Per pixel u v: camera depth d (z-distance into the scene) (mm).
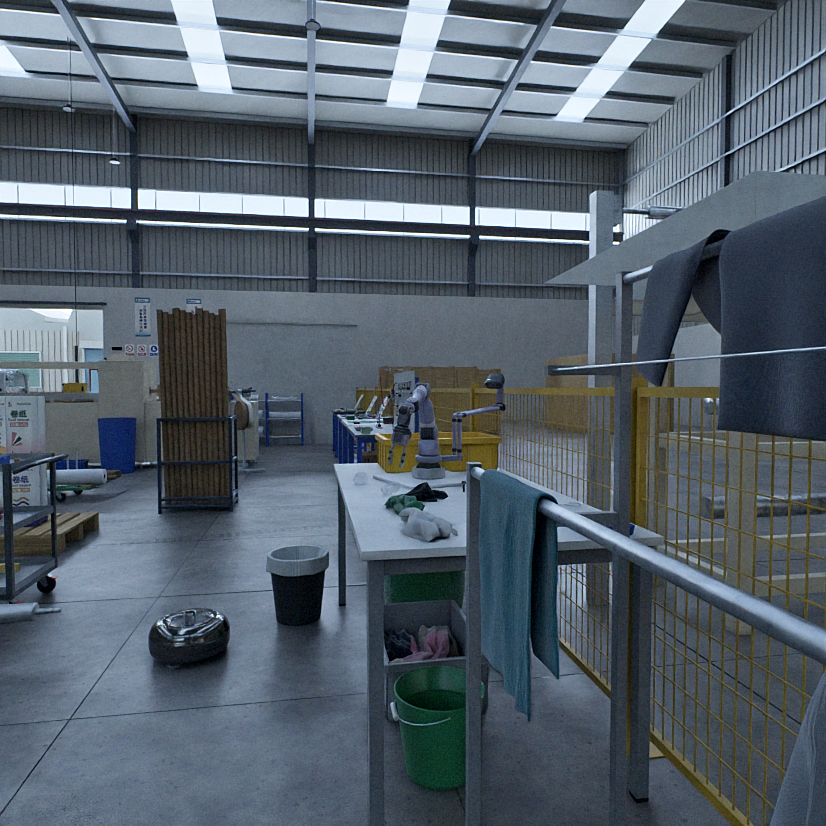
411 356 22254
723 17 15924
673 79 18710
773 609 491
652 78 18642
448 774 1759
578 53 17363
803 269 884
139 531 4985
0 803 1706
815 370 858
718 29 16399
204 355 5701
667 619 3070
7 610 2705
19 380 11236
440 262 22478
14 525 3040
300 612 2989
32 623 3024
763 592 2891
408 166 22153
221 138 20935
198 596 3420
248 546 4508
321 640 2820
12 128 19770
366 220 21433
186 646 2512
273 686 2383
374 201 21787
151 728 2087
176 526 5166
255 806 1696
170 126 20626
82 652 2690
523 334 22985
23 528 4479
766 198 2903
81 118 20138
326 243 21712
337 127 21332
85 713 2183
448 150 22363
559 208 23247
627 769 1859
